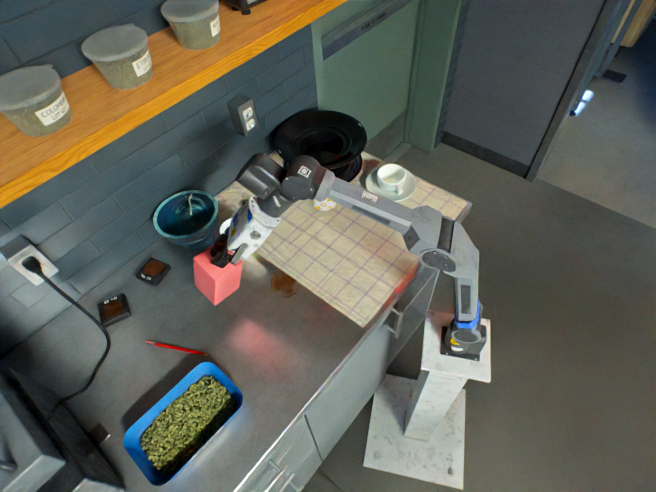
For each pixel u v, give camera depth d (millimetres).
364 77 2045
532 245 2248
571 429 1683
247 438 885
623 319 1961
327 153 1382
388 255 1156
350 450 1677
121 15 853
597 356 1860
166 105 791
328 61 1766
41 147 692
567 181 2524
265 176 704
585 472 1589
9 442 675
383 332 1265
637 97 2994
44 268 939
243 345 1015
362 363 1250
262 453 865
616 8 1739
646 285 2065
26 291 991
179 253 1199
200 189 1272
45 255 983
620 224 2304
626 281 2084
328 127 1389
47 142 700
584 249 2215
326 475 1633
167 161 1124
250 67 1188
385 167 1295
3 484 638
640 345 1880
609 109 2927
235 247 787
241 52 867
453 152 2736
